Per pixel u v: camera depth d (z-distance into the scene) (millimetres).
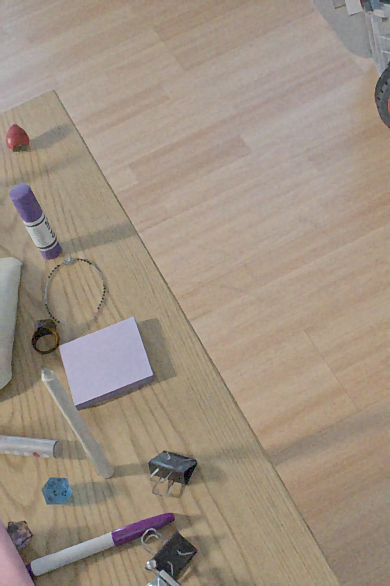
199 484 889
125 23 2602
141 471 907
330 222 2067
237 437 910
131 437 931
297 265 2015
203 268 2055
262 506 865
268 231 2083
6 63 2593
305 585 816
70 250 1088
